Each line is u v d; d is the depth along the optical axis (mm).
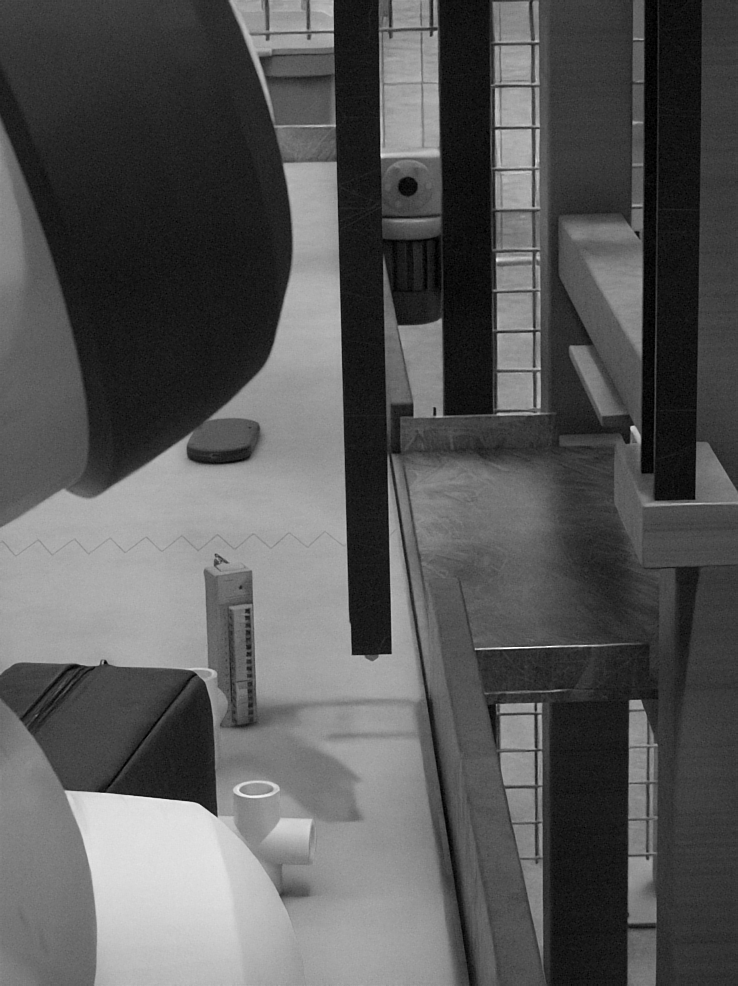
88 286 349
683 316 1566
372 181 1539
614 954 2763
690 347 1572
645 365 1635
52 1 345
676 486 1594
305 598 2112
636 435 5642
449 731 1640
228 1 365
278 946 655
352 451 1582
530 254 8364
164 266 355
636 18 3400
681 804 1793
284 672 1948
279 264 374
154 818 661
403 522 2321
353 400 1573
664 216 1550
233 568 1827
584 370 2200
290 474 2461
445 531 2271
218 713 1762
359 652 1615
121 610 2092
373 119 1529
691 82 1530
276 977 650
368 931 1528
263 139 365
